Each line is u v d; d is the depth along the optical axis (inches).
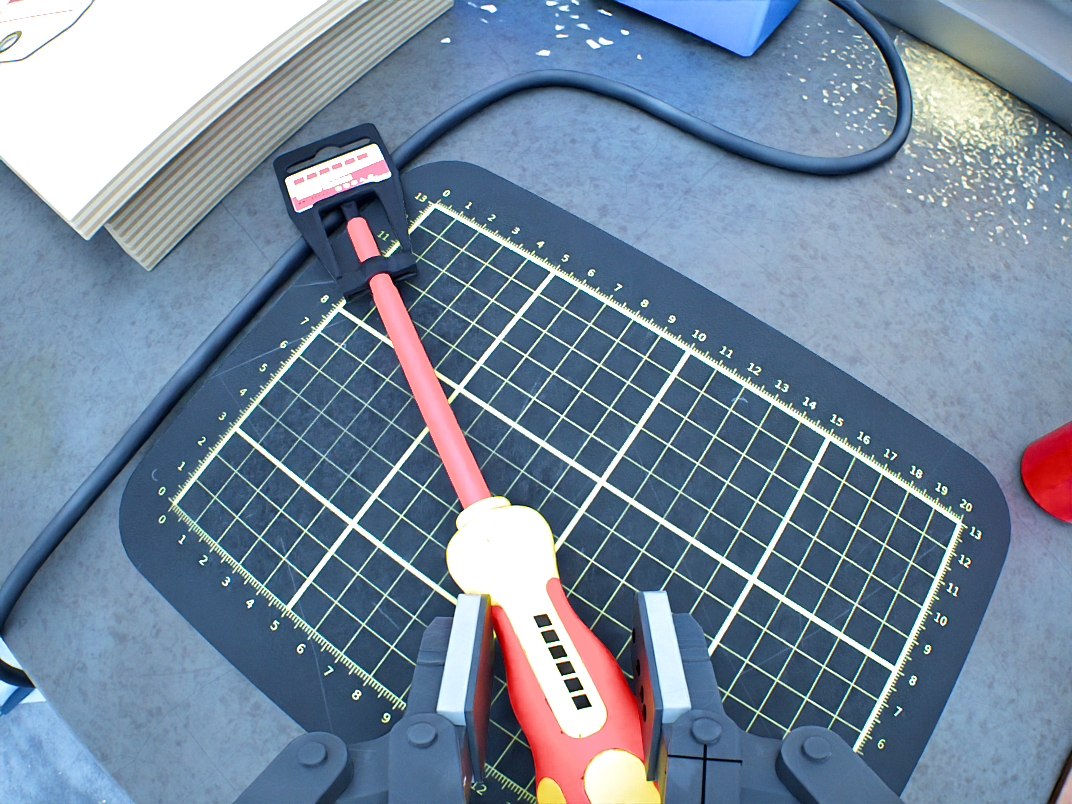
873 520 7.11
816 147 9.50
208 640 6.65
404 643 6.68
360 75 10.12
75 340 8.32
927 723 6.19
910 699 6.31
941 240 8.84
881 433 7.53
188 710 6.46
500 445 7.52
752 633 6.67
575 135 9.54
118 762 6.18
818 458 7.42
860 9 9.34
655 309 8.19
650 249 8.71
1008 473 7.43
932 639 6.56
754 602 6.80
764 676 6.49
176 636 6.78
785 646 6.61
